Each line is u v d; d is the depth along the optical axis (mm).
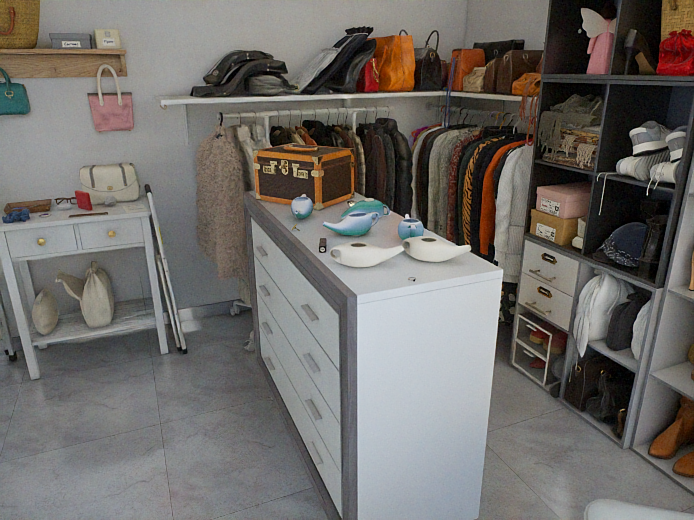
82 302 2628
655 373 1968
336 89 2923
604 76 1935
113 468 2031
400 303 1220
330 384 1404
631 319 2073
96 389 2533
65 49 2412
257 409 2373
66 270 2867
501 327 3093
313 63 2916
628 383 2225
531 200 2402
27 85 2535
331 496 1551
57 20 2501
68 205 2602
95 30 2454
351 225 1543
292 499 1877
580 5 2174
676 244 1798
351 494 1353
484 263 1349
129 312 2879
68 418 2324
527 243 2449
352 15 3035
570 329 2276
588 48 2163
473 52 2854
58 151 2674
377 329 1218
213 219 2793
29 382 2595
